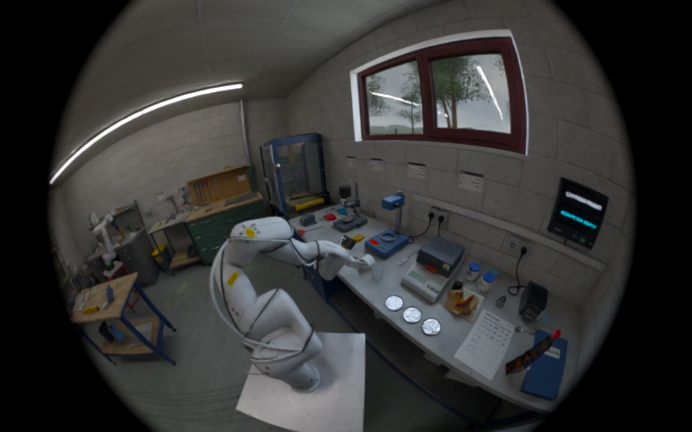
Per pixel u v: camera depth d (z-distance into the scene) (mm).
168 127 1620
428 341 462
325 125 1903
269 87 2020
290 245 464
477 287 634
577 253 225
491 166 666
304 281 1971
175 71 677
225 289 293
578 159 200
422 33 631
